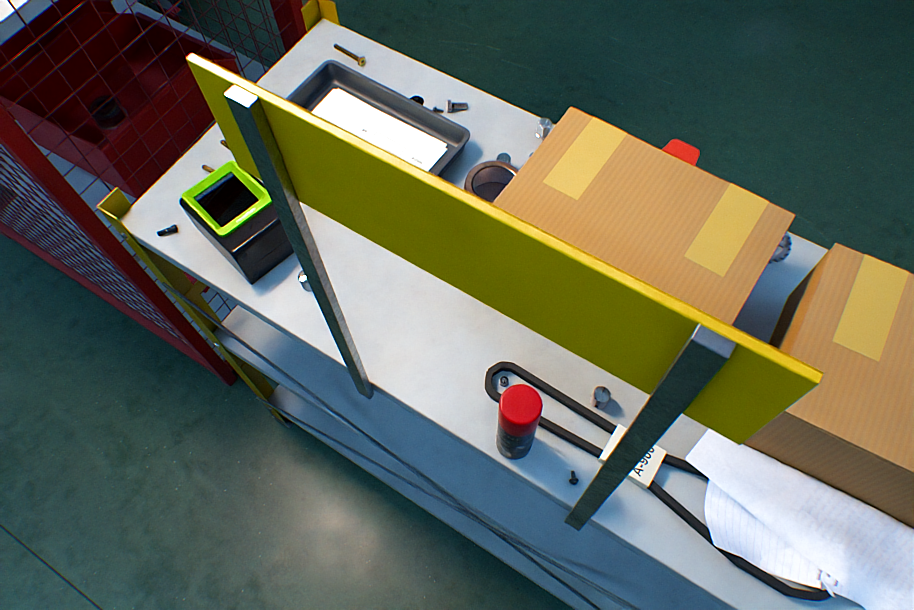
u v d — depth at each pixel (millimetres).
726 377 369
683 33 2387
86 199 1387
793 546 766
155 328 1855
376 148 398
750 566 751
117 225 981
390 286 936
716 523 781
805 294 812
